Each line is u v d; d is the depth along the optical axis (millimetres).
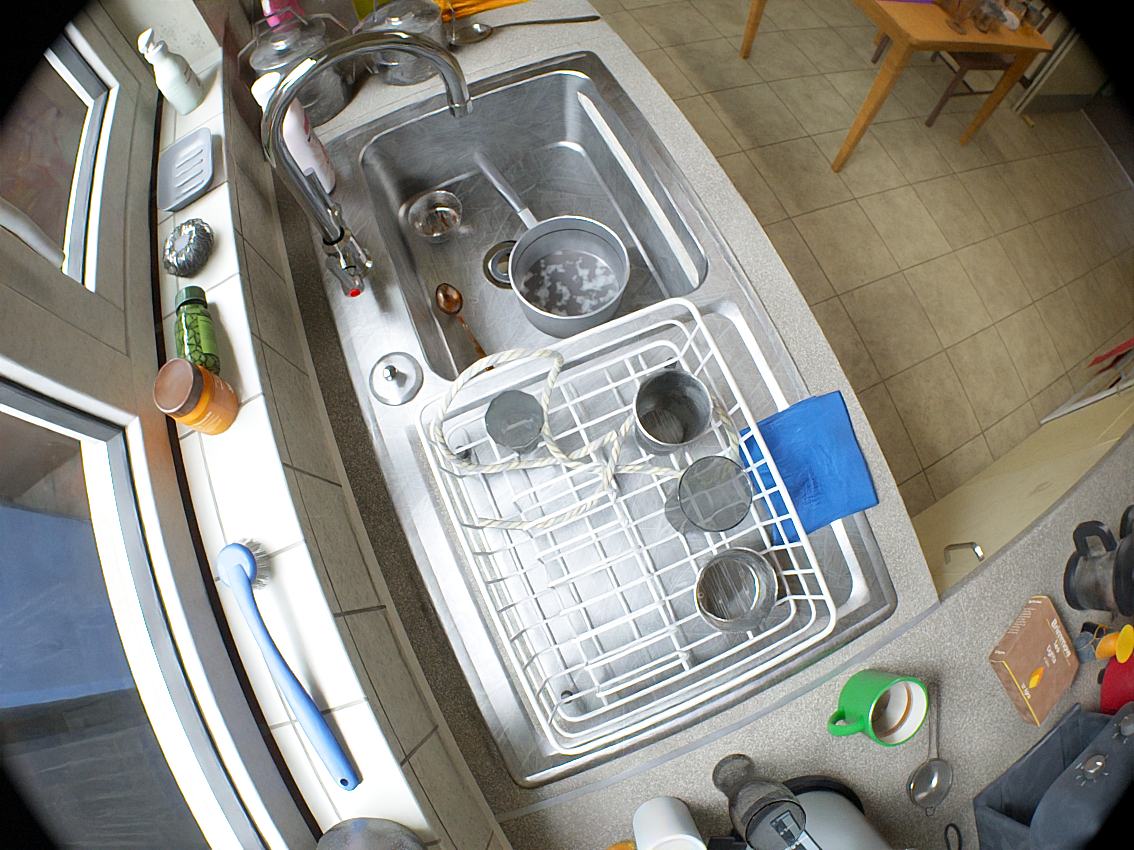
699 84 1879
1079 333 1674
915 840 568
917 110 1880
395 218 928
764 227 1746
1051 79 1573
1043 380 1636
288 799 433
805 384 695
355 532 656
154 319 552
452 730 624
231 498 501
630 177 819
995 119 1896
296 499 523
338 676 469
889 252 1730
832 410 683
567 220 839
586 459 689
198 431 515
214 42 629
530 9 847
